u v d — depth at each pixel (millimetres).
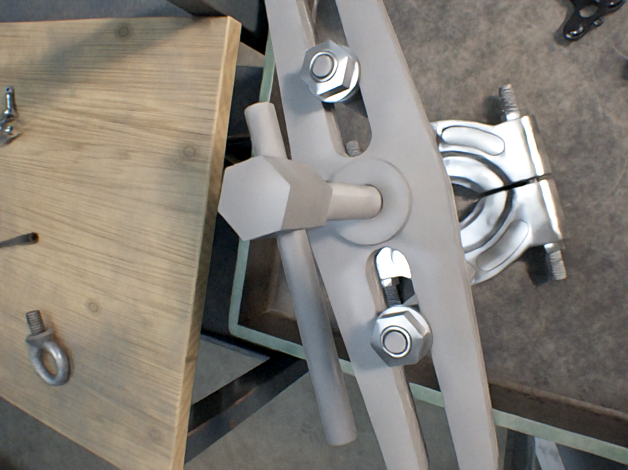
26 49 548
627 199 368
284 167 121
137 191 481
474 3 409
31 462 2004
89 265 516
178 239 462
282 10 219
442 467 1245
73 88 514
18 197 564
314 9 472
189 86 447
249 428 1498
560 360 395
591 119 376
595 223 379
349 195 163
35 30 539
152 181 472
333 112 224
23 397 583
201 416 556
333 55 194
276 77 438
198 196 449
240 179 119
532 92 394
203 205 447
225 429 590
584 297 385
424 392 387
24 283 567
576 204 385
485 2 405
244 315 472
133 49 474
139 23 469
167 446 482
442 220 193
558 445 895
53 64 527
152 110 467
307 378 1401
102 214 503
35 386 570
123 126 484
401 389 208
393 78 199
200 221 449
